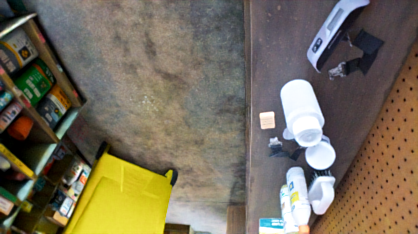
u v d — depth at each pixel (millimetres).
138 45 1398
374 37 318
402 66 356
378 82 385
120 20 1287
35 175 1258
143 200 2011
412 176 338
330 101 431
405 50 335
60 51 1480
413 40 321
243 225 2709
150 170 2281
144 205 1987
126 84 1637
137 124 1946
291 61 380
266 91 432
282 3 314
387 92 398
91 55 1483
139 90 1666
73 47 1448
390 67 361
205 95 1635
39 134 1406
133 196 1980
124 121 1937
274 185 682
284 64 386
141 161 2372
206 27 1272
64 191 2078
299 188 555
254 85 425
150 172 2232
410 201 340
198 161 2249
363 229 492
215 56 1401
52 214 2154
